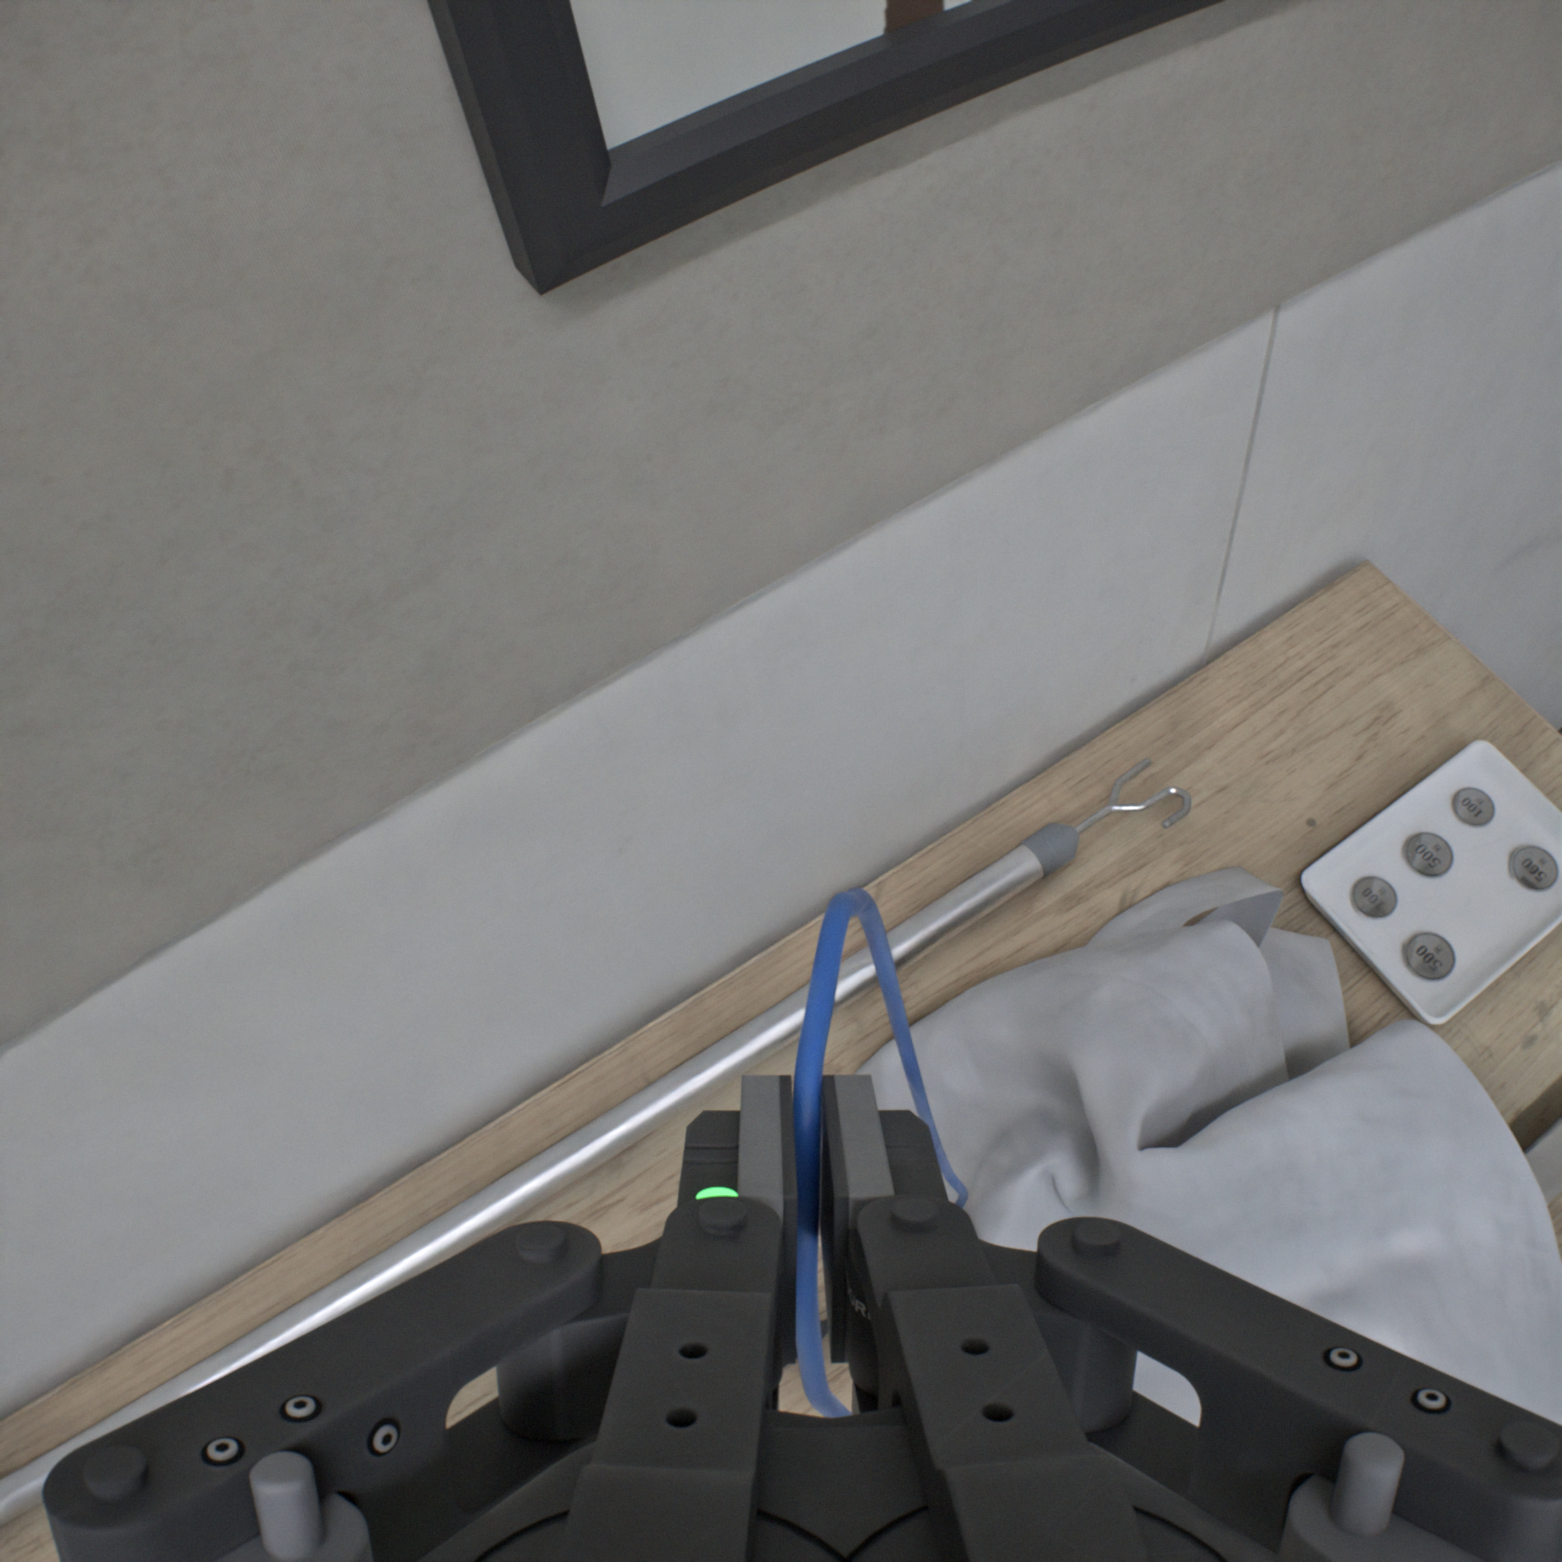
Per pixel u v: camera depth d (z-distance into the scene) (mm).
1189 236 448
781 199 343
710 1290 124
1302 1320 117
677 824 557
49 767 335
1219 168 430
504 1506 95
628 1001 646
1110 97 379
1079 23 326
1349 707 702
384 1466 106
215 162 251
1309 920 641
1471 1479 94
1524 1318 493
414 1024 552
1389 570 817
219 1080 500
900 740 613
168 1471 93
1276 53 402
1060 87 365
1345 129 451
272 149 256
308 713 379
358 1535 97
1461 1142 500
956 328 418
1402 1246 509
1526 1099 582
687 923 623
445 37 255
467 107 270
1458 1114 501
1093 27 330
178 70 233
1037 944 651
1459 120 485
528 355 334
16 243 238
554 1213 605
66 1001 402
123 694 334
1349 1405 104
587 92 271
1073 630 632
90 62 221
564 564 397
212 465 303
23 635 303
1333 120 443
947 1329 109
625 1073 638
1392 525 768
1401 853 651
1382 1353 112
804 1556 90
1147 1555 79
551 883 535
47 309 252
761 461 413
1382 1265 509
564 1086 638
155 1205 536
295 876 443
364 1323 115
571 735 475
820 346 391
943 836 688
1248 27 386
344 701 384
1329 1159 486
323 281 286
